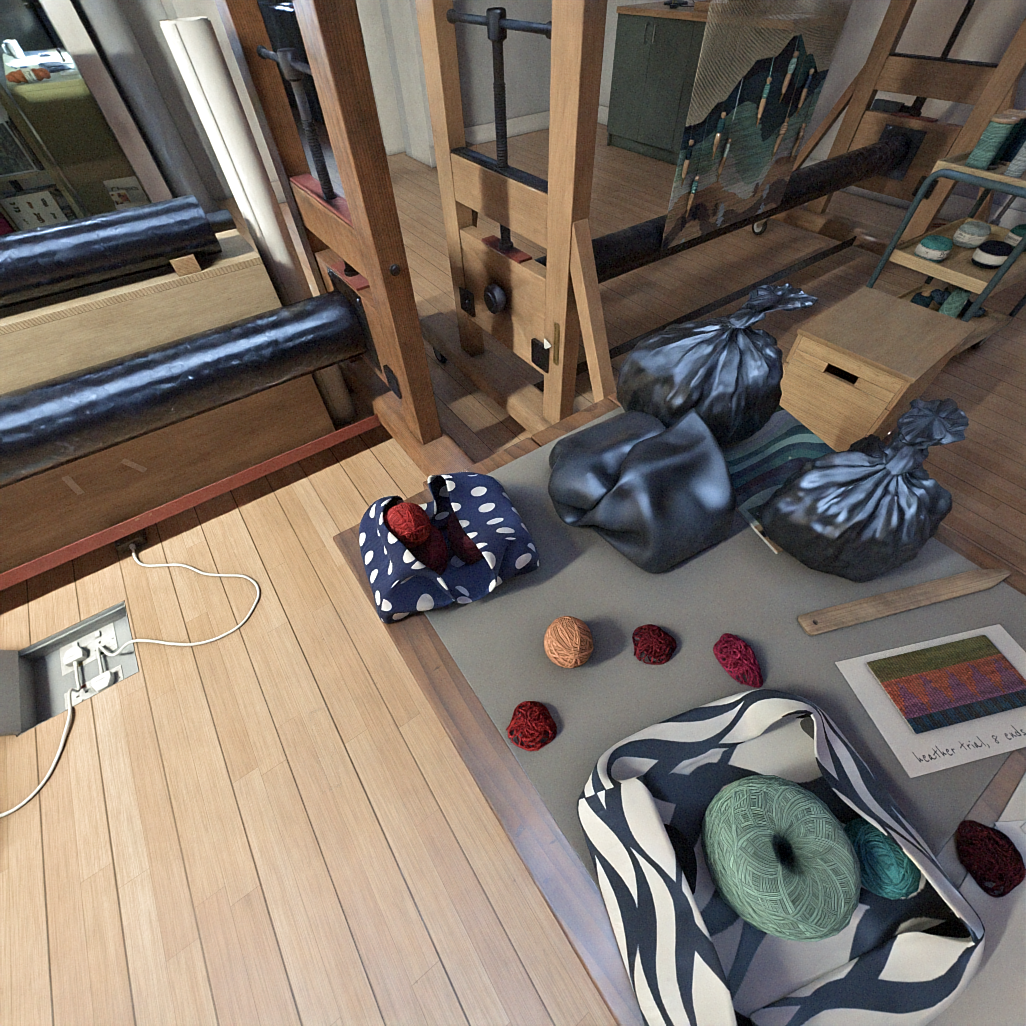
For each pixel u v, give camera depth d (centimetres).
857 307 161.2
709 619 54.6
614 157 419.6
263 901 98.6
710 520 57.0
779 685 49.7
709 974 32.6
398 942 94.1
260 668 130.3
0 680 125.5
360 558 61.3
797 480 54.0
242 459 171.1
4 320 114.8
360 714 122.0
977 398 197.8
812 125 352.3
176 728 120.7
